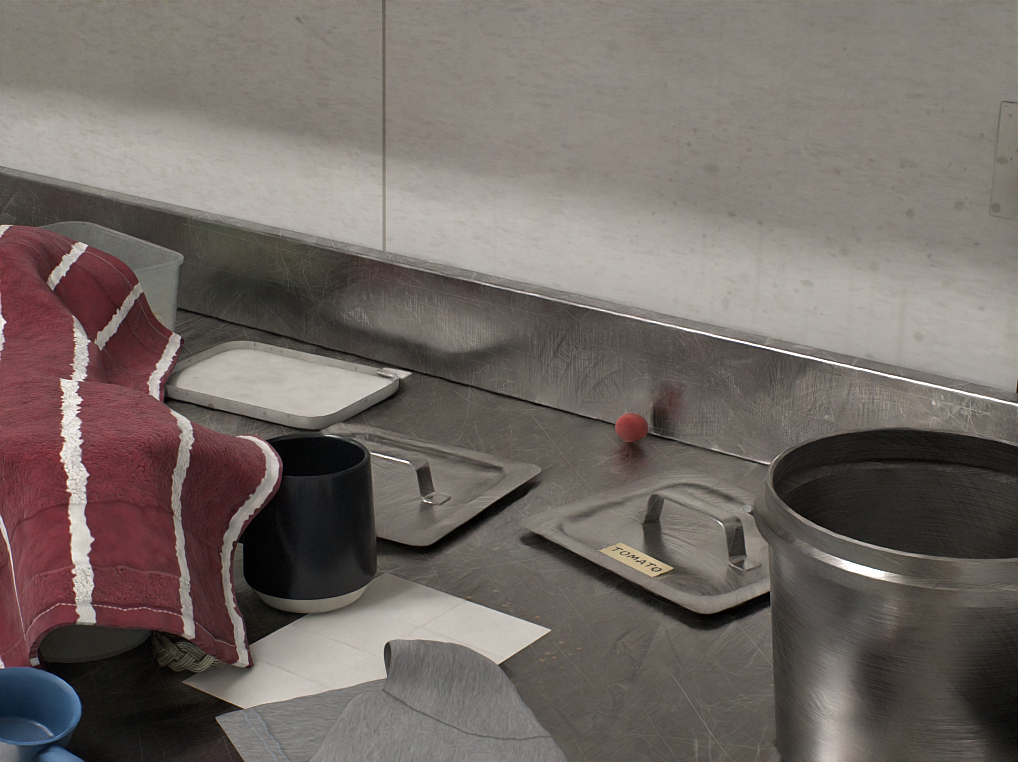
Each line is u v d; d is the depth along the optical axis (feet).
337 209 5.168
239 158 5.342
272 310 5.228
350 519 3.552
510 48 4.677
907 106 4.085
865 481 3.264
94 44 5.579
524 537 3.975
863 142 4.170
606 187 4.615
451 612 3.627
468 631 3.553
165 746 3.136
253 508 3.465
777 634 3.044
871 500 3.276
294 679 3.360
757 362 4.326
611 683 3.375
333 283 5.062
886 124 4.126
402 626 3.567
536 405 4.746
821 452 3.214
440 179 4.922
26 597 3.131
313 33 5.052
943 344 4.184
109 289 4.763
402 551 3.896
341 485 3.520
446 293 4.832
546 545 3.938
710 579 3.787
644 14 4.420
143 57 5.468
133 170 5.621
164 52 5.411
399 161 4.990
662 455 4.438
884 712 2.879
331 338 5.120
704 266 4.506
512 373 4.772
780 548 2.904
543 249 4.781
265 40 5.163
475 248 4.913
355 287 5.017
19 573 3.169
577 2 4.523
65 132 5.761
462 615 3.616
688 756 3.139
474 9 4.712
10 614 3.311
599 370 4.604
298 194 5.241
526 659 3.456
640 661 3.457
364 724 3.104
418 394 4.807
